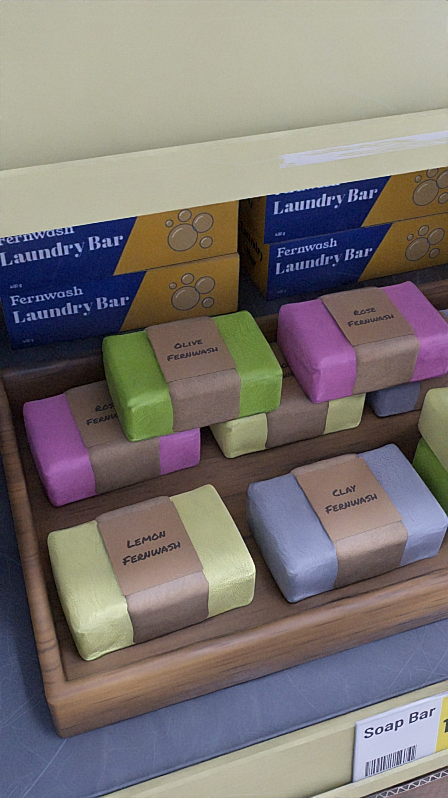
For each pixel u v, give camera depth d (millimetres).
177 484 415
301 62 129
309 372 404
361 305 427
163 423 390
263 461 427
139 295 500
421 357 415
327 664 352
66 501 400
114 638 337
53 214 124
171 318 520
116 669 312
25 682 344
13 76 117
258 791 331
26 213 122
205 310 524
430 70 137
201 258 497
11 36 114
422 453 402
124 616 330
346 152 134
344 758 339
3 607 370
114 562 342
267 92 130
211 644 320
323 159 133
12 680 345
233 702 339
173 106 126
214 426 425
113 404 412
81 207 125
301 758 328
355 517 362
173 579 337
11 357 497
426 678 348
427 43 135
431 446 389
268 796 335
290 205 497
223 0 121
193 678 326
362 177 138
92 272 476
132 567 341
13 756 322
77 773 317
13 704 337
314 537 355
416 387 440
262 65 128
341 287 555
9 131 121
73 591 334
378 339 406
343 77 133
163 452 404
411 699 338
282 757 324
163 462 409
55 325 497
